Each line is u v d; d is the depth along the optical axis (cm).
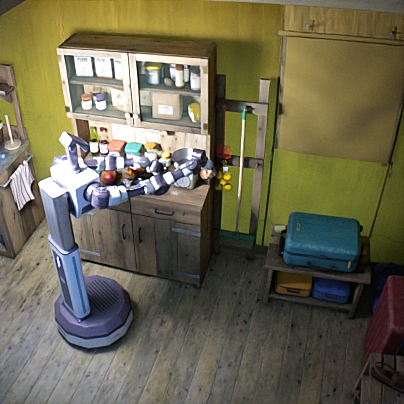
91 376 295.9
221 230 367.0
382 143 290.1
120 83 314.8
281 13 281.4
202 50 292.5
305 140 310.9
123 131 362.3
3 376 299.7
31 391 288.4
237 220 349.7
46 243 413.9
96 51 308.8
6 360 311.3
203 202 312.8
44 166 423.7
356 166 307.6
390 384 213.9
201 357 300.0
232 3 291.2
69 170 276.7
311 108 300.1
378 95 274.7
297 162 324.8
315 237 297.5
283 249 319.4
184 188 327.6
